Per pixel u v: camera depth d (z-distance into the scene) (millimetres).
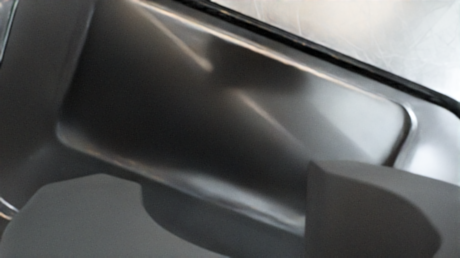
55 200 114
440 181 118
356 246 123
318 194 141
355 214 122
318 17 310
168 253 82
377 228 115
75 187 125
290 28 313
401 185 114
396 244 109
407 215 104
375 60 314
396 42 311
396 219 108
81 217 98
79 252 83
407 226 104
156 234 88
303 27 312
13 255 83
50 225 95
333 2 307
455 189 111
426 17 306
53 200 114
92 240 87
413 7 305
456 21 306
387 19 308
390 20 308
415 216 101
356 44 313
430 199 104
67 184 130
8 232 95
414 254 101
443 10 304
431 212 97
